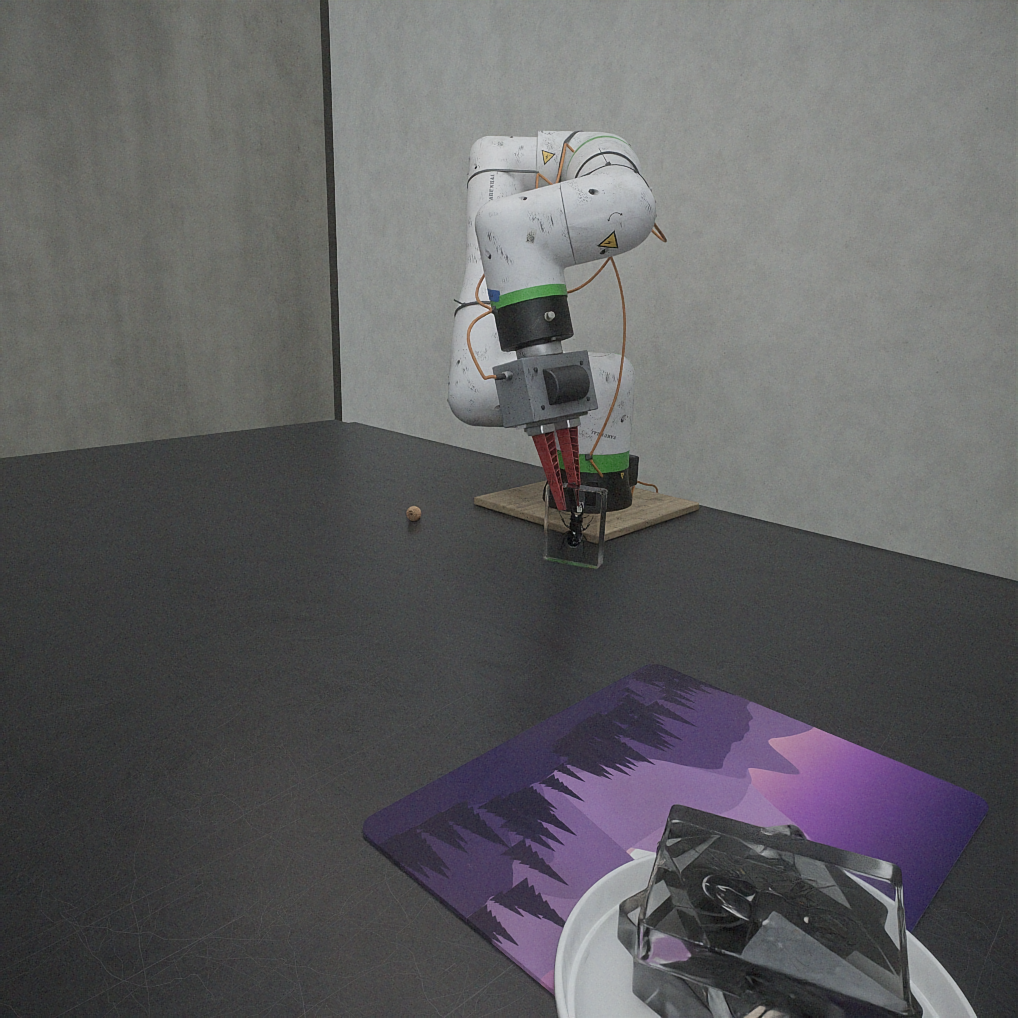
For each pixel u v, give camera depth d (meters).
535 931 0.475
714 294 1.718
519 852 0.540
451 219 2.249
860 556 1.172
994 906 0.512
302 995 0.433
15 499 1.329
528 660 0.819
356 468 1.614
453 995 0.435
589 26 1.819
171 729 0.678
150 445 1.766
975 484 1.427
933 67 1.359
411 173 2.333
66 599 0.936
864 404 1.537
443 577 1.040
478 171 1.360
